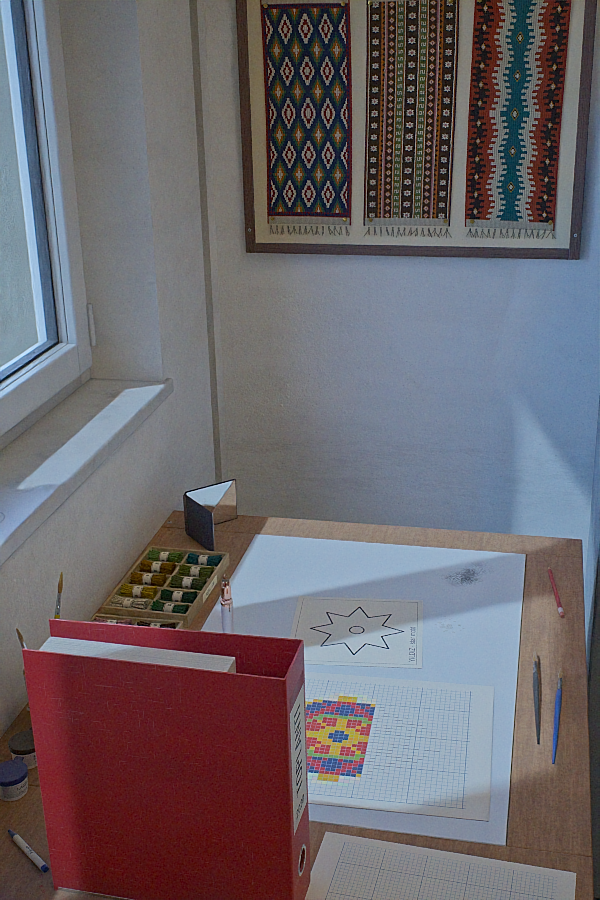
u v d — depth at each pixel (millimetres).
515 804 1422
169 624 1805
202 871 1238
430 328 2439
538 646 1765
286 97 2309
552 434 2467
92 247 2109
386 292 2431
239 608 1900
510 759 1506
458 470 2545
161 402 2140
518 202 2287
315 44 2259
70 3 1953
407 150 2296
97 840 1259
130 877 1267
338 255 2423
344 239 2395
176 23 2136
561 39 2160
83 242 2109
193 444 2393
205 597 1919
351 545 2109
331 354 2509
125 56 1966
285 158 2355
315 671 1716
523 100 2214
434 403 2499
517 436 2486
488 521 2575
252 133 2355
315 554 2079
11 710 1614
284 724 1139
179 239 2225
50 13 1888
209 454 2514
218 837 1215
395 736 1557
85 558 1850
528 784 1457
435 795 1440
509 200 2289
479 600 1905
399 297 2428
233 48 2313
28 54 1897
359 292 2443
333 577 1994
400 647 1771
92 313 2113
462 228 2334
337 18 2233
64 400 2087
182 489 2336
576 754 1512
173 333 2222
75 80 2000
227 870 1229
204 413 2458
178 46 2154
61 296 2048
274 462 2636
